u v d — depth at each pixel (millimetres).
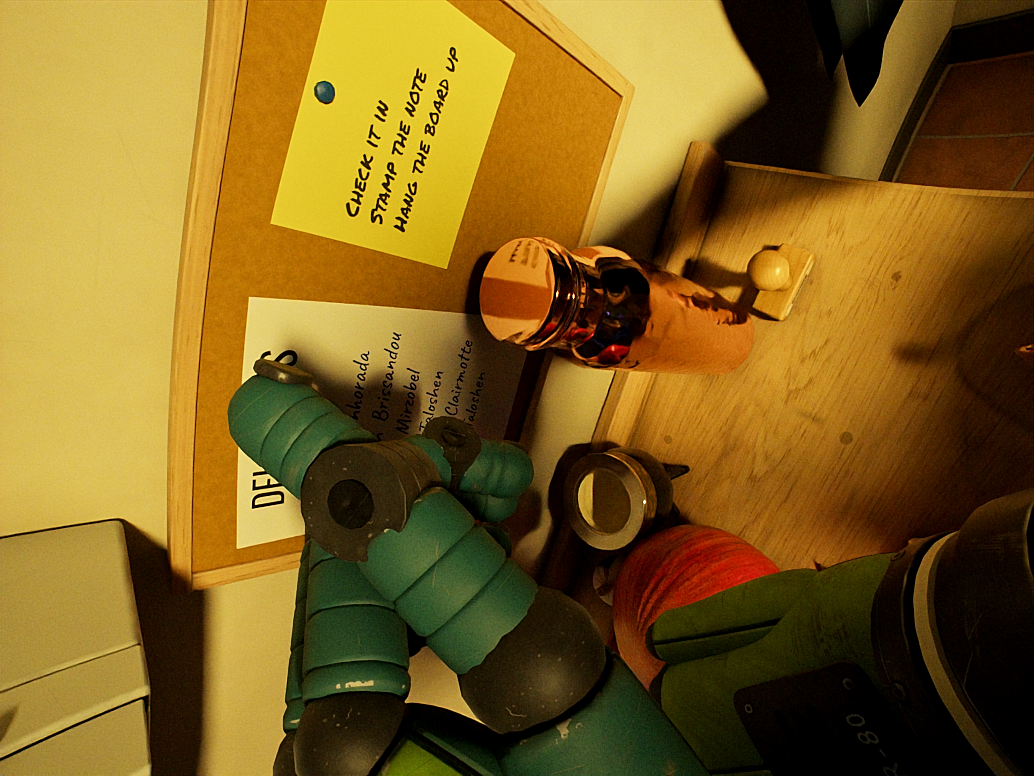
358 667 63
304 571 94
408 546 62
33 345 160
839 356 359
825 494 367
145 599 227
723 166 421
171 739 272
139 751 124
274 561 257
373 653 65
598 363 275
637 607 327
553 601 65
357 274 230
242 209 181
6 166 140
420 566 62
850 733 98
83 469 186
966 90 925
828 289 363
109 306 172
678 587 302
